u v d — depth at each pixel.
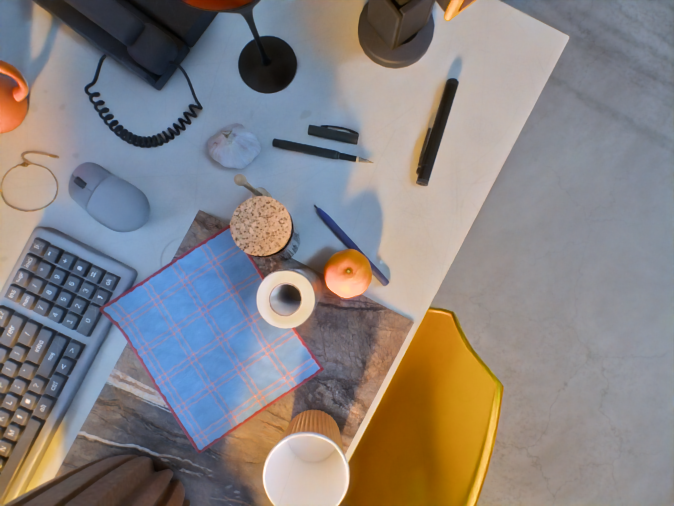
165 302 0.426
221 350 0.424
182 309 0.425
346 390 0.425
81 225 0.432
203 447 0.422
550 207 1.176
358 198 0.434
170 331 0.425
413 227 0.433
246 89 0.437
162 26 0.419
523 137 1.182
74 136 0.435
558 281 1.170
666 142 1.182
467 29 0.439
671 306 1.169
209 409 0.423
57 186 0.433
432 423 0.488
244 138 0.395
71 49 0.438
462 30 0.439
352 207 0.433
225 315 0.425
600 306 1.169
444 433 0.453
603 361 1.164
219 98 0.436
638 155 1.181
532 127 1.183
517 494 1.154
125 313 0.423
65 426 0.427
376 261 0.432
